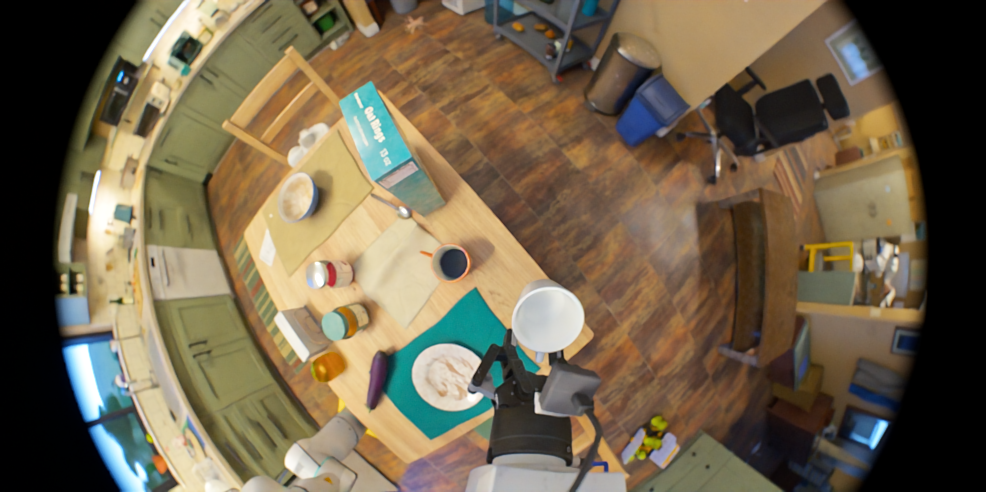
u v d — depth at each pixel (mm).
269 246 616
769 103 694
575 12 762
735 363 1320
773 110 672
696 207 1366
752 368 1314
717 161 1255
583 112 1390
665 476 1145
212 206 1385
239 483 427
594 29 1093
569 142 1382
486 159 1379
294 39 1086
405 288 610
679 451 1286
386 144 329
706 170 1377
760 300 1177
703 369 1323
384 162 328
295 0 810
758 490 407
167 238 757
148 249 543
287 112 692
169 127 606
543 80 1400
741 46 440
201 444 416
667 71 944
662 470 1244
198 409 519
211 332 912
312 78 657
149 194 591
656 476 1232
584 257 1357
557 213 1366
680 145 1383
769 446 1195
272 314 1343
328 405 1325
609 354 1335
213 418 579
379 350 559
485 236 615
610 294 1349
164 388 446
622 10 819
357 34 1433
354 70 1414
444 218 617
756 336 1167
